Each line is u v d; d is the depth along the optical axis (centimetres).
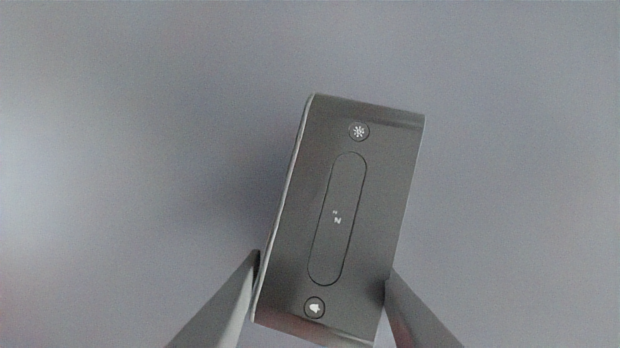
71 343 23.8
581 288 20.0
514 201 21.2
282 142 23.7
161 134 25.1
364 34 24.0
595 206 20.5
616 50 21.6
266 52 24.8
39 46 27.6
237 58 25.1
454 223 21.5
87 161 25.6
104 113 25.9
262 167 23.7
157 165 24.8
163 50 26.0
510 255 20.8
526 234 20.8
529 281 20.4
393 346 21.0
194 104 25.0
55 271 24.7
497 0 23.1
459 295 20.9
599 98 21.3
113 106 25.9
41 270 24.8
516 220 21.0
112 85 26.2
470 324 20.6
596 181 20.7
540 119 21.6
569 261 20.3
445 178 21.9
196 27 25.9
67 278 24.5
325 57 24.2
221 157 24.2
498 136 21.8
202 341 9.9
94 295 24.0
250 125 24.2
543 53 22.2
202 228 23.6
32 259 25.1
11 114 27.1
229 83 24.9
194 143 24.6
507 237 20.9
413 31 23.6
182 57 25.7
